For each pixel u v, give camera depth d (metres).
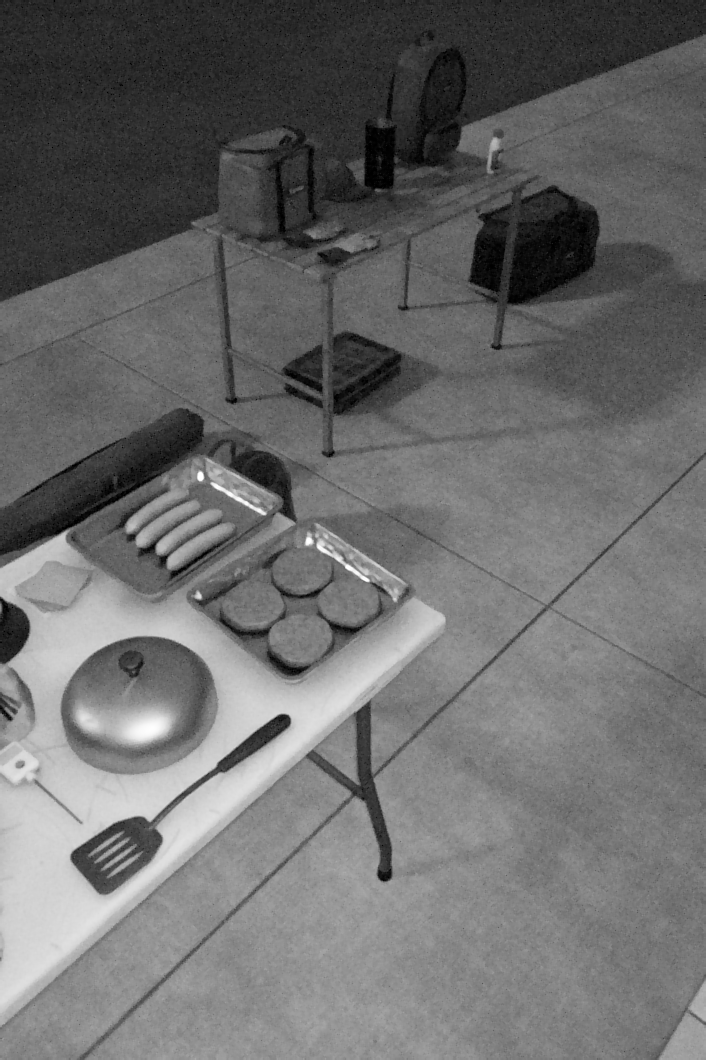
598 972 1.725
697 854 1.912
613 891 1.848
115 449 2.752
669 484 2.878
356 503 2.787
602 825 1.961
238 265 4.054
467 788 2.027
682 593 2.505
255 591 1.415
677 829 1.956
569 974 1.721
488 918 1.802
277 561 1.466
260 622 1.364
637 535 2.689
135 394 3.239
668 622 2.421
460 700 2.214
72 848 1.105
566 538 2.675
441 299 3.827
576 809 1.990
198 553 1.481
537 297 3.852
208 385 3.291
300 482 2.863
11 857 1.095
